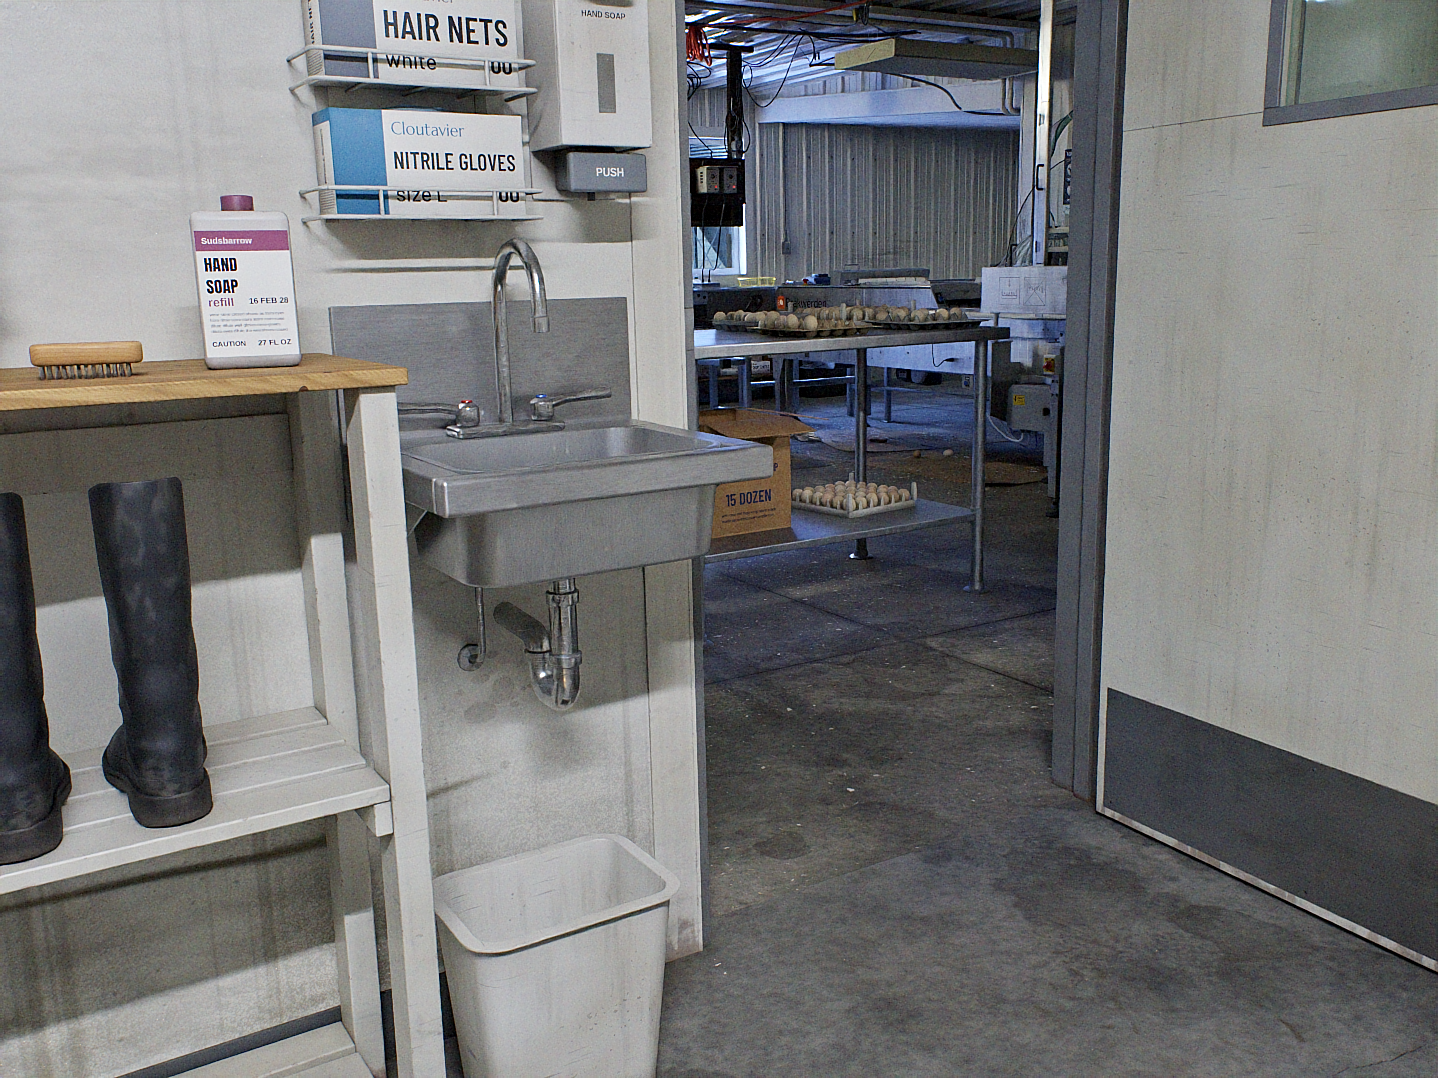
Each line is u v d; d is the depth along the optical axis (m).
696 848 2.013
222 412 1.544
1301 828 2.102
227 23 1.480
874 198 10.947
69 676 1.503
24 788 1.215
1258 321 2.056
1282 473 2.051
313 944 1.713
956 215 11.449
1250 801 2.183
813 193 10.609
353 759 1.459
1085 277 2.422
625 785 1.931
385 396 1.311
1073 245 2.437
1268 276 2.031
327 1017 1.734
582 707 1.870
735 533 3.912
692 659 1.951
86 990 1.572
